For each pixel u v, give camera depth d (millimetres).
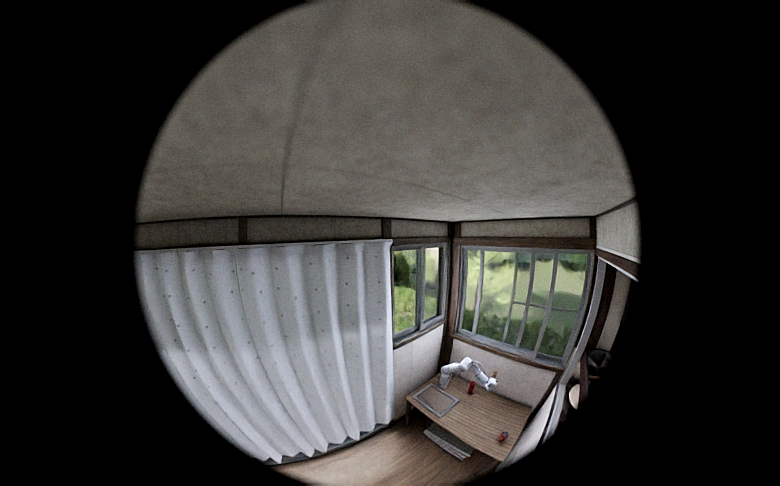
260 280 639
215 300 506
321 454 750
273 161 212
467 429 744
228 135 113
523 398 807
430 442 970
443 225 1582
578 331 595
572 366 536
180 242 433
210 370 424
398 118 148
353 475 545
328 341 842
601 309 465
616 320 331
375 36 52
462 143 191
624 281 330
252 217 687
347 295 945
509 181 316
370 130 171
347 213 905
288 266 708
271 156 195
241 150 153
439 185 404
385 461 754
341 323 962
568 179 217
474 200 563
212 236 559
